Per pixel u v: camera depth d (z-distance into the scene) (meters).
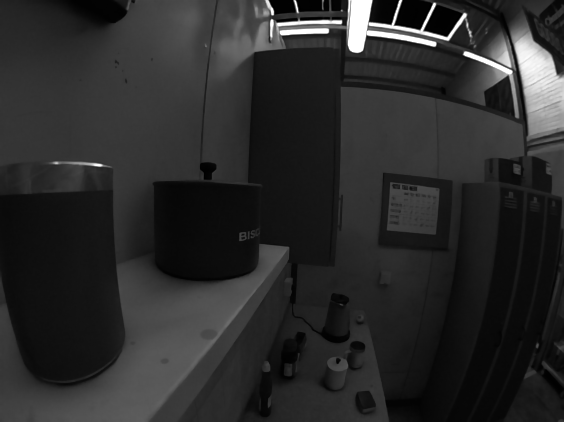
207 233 0.240
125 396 0.081
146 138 0.306
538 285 0.836
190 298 0.201
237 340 0.691
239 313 0.190
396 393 1.620
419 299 1.541
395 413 1.551
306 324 1.461
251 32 0.675
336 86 0.667
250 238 0.279
